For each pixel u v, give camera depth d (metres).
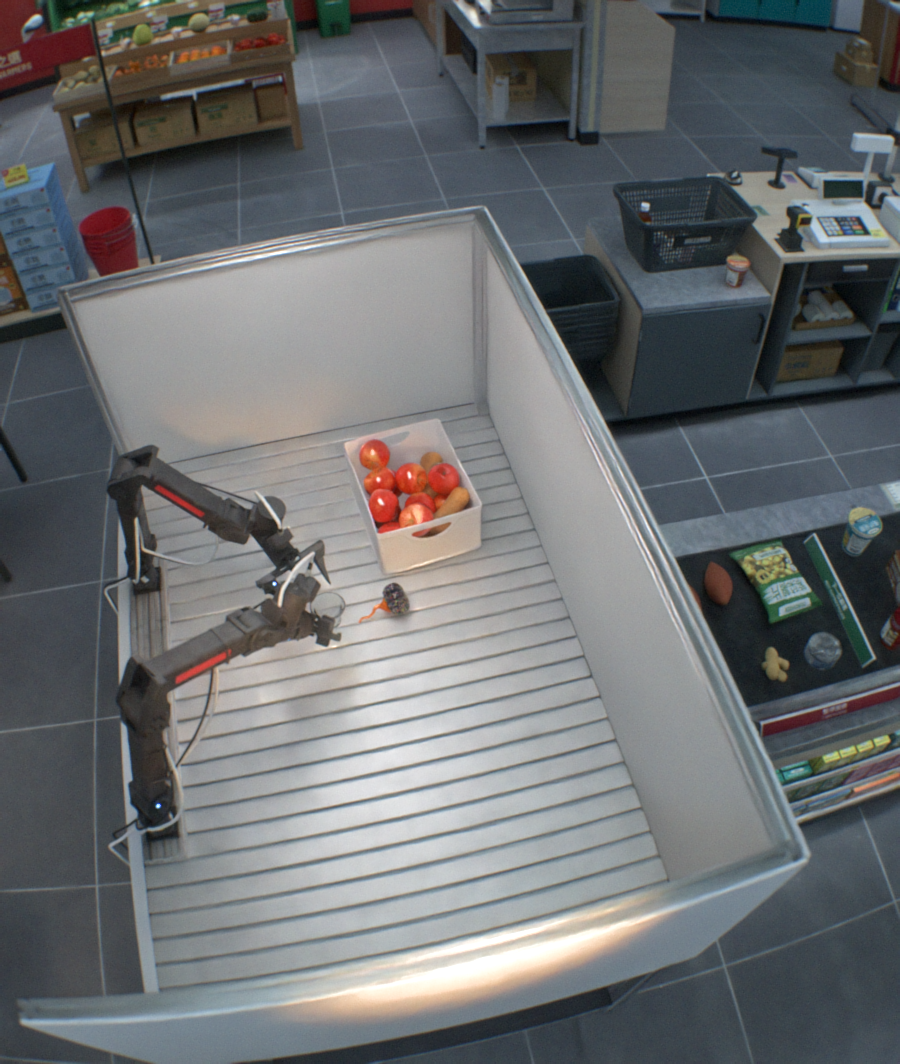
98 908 2.369
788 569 2.009
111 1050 1.053
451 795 1.674
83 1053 2.048
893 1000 2.052
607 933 0.935
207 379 2.111
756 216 3.008
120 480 1.656
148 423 2.168
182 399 2.138
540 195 4.901
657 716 1.453
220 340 2.031
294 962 1.459
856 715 1.768
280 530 1.705
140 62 4.951
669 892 0.950
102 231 4.154
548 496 1.910
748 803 1.118
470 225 1.917
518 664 1.862
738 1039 2.055
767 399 3.661
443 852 1.598
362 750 1.743
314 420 2.306
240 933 1.495
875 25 6.150
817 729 1.754
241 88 5.267
